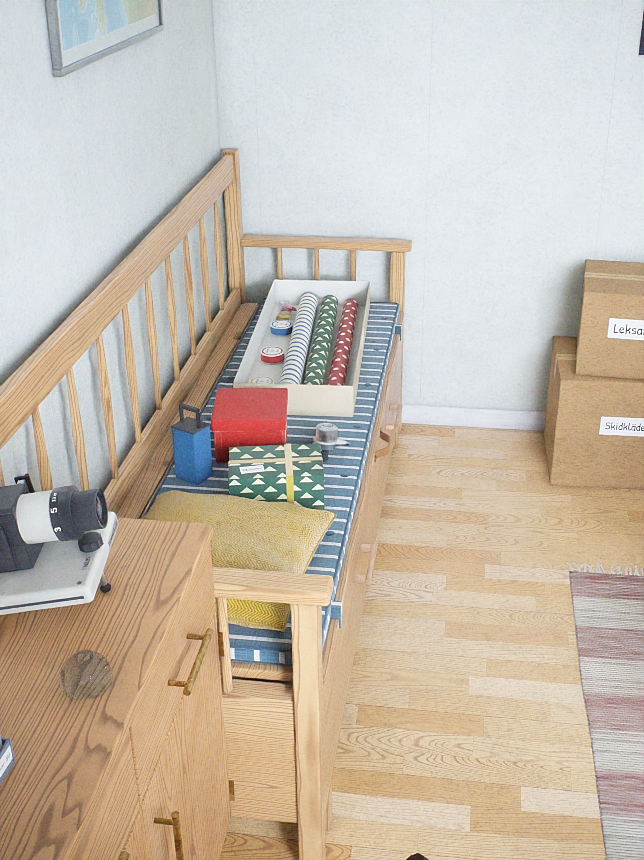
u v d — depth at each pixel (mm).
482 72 3091
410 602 2750
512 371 3514
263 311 3082
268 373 2866
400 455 3448
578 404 3129
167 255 2599
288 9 3089
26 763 1183
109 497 2272
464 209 3287
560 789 2179
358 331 3122
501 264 3351
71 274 2146
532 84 3086
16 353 1907
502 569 2875
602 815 2113
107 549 1451
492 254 3340
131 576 1500
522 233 3295
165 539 1583
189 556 1542
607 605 2719
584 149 3150
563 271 3331
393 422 3239
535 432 3578
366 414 2646
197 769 1627
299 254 3434
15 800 1136
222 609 1746
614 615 2682
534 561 2906
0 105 1786
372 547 2378
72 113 2101
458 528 3058
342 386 2598
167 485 2349
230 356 3071
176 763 1498
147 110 2569
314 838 1947
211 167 3211
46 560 1425
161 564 1525
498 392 3557
